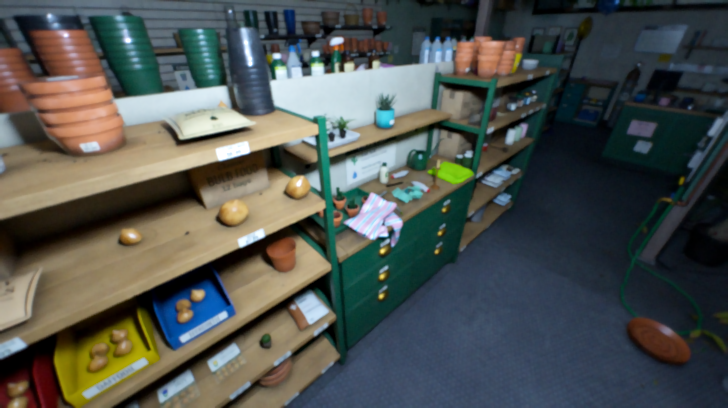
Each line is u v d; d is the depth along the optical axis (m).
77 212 0.869
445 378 1.571
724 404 1.431
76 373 0.788
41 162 0.621
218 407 1.046
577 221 2.879
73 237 0.835
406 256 1.675
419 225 1.627
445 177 1.818
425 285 2.158
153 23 2.472
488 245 2.561
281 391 1.402
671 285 2.134
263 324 1.330
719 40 4.348
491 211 2.820
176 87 2.773
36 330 0.573
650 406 1.433
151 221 0.907
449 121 1.923
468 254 2.458
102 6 2.220
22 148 0.700
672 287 2.117
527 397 1.483
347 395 1.499
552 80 2.327
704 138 3.326
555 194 3.364
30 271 0.677
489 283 2.171
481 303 2.010
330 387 1.534
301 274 1.138
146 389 1.080
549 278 2.210
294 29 3.175
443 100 1.977
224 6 2.786
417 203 1.572
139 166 0.597
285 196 1.045
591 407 1.436
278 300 1.049
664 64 5.013
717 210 2.440
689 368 1.595
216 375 1.114
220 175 0.955
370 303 1.588
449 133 2.092
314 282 1.587
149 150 0.680
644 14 4.975
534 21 6.243
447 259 2.211
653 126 3.632
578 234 2.692
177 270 0.736
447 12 5.162
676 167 3.606
